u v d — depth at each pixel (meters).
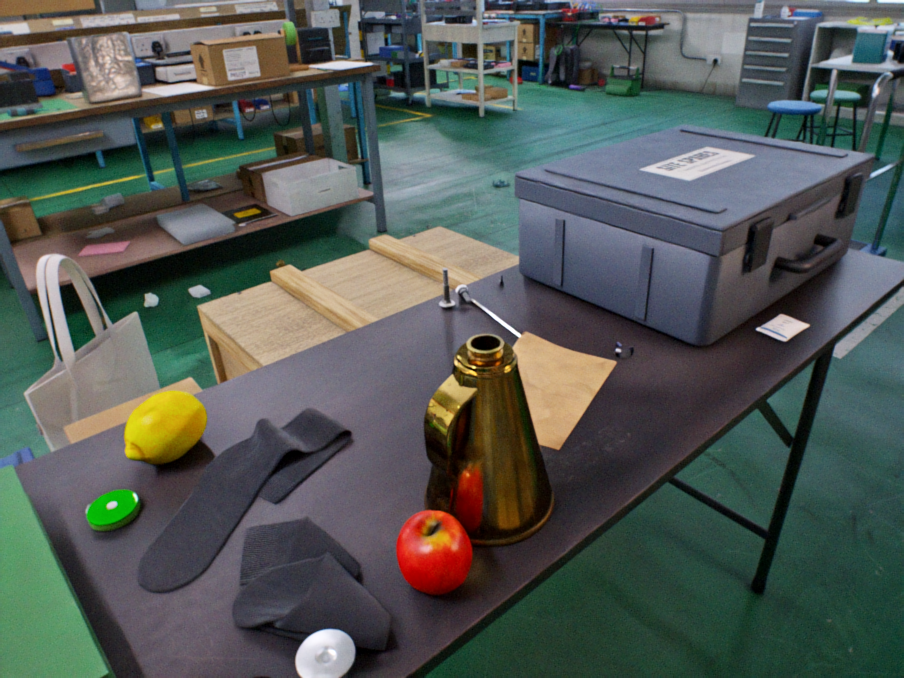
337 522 0.626
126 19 5.370
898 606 1.352
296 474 0.687
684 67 6.970
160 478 0.693
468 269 1.714
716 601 1.391
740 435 1.879
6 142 2.255
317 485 0.674
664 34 7.013
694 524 1.588
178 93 2.557
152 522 0.635
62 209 4.167
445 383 0.564
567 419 0.752
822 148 1.087
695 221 0.805
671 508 1.639
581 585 1.446
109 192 4.466
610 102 6.601
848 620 1.331
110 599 0.555
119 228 3.155
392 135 5.637
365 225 3.613
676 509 1.635
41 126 2.308
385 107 6.876
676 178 0.963
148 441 0.674
